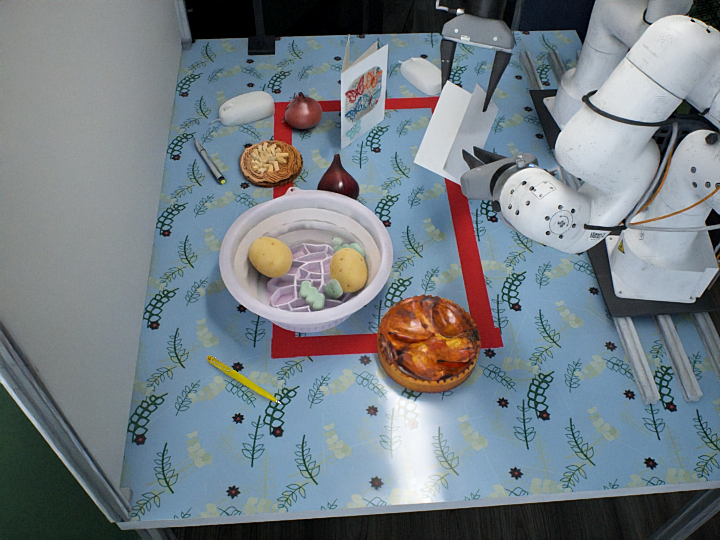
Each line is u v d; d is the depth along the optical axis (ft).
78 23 2.797
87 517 3.898
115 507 2.838
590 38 4.090
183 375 3.428
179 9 4.940
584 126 2.529
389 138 4.545
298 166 4.287
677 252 3.485
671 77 2.357
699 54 2.321
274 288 3.708
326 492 3.078
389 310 3.546
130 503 3.009
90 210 2.857
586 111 2.545
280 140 4.511
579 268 3.900
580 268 3.900
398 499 3.065
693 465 3.186
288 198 3.782
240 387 3.394
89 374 2.749
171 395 3.358
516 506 5.806
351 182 4.001
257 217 3.736
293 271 3.829
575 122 2.571
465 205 4.183
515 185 2.792
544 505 5.815
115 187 3.237
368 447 3.214
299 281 3.735
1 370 1.965
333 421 3.292
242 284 3.543
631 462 3.191
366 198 4.203
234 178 4.287
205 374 3.434
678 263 3.505
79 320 2.664
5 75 2.095
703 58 2.334
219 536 5.604
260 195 4.201
